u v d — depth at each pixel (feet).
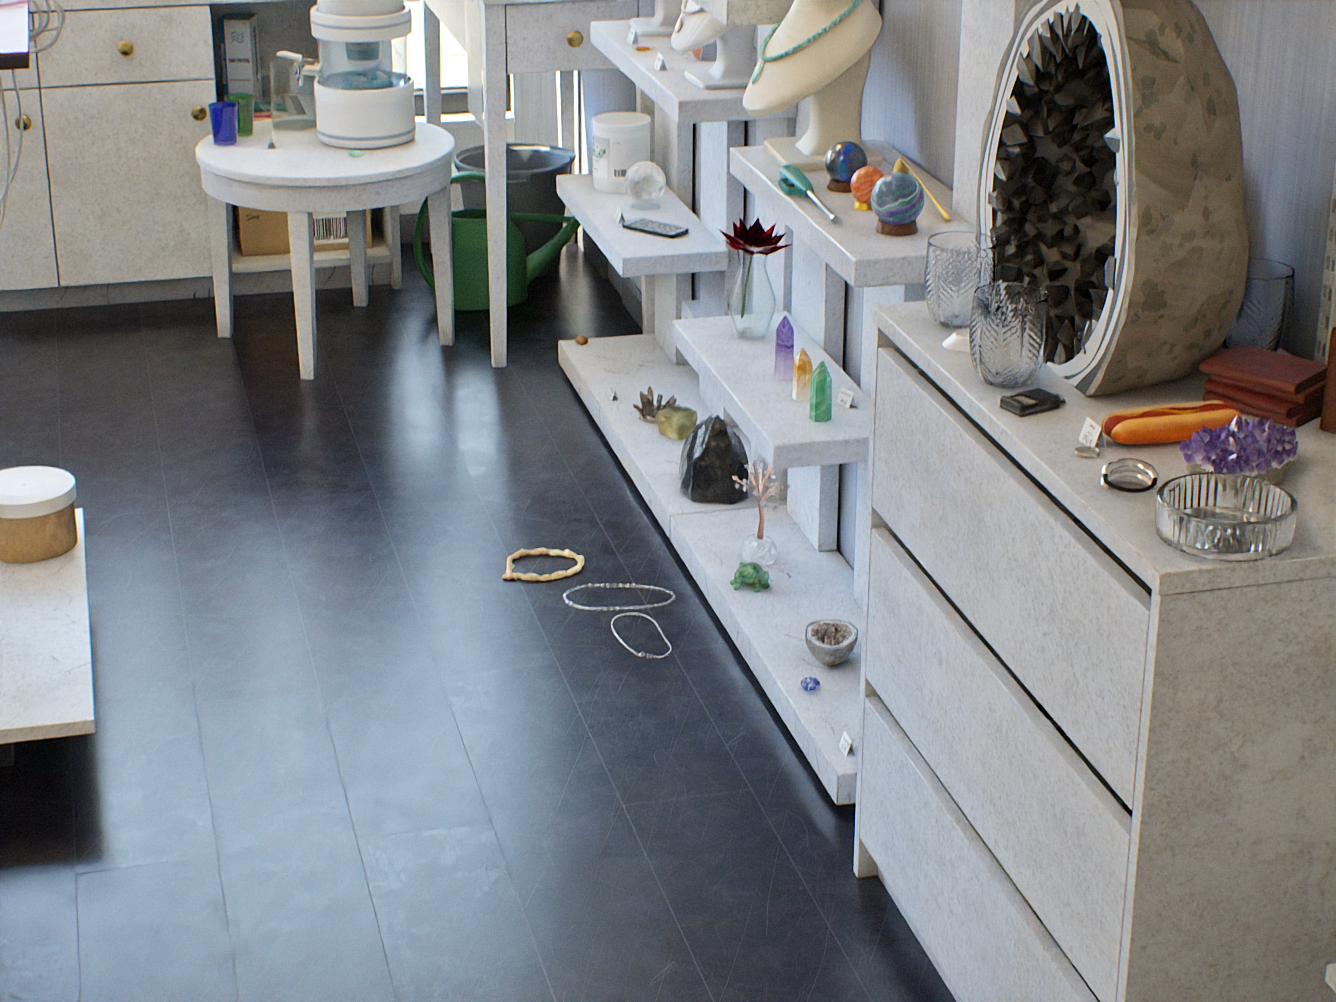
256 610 12.682
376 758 11.176
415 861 10.323
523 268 17.552
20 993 9.398
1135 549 7.094
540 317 17.311
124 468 14.563
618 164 15.237
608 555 13.358
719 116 12.447
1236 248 8.123
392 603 12.766
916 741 9.261
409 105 16.259
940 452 8.694
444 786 10.931
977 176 10.097
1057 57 8.379
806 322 12.734
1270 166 8.875
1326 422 7.990
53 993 9.399
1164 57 7.774
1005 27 9.645
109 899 10.036
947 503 8.670
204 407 15.559
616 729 11.446
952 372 8.552
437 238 16.426
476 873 10.233
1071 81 8.568
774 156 11.200
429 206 16.340
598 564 13.244
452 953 9.664
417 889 10.113
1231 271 8.132
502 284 16.090
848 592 12.435
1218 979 7.549
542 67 15.613
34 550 12.268
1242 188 8.176
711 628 12.485
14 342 16.772
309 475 14.462
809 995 9.394
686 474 13.588
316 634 12.411
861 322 12.235
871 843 9.957
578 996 9.385
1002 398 8.188
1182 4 7.943
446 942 9.738
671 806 10.765
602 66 15.710
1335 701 7.257
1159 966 7.471
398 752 11.231
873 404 9.404
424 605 12.743
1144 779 7.191
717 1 11.429
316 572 13.138
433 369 16.256
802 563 12.778
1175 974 7.499
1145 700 7.127
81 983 9.463
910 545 9.119
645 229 14.455
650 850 10.411
